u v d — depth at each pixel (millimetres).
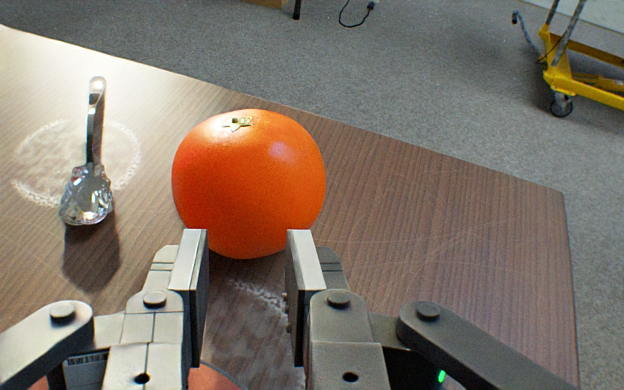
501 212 273
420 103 1644
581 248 1230
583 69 2039
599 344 1012
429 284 231
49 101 299
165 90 321
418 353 98
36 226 227
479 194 282
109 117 294
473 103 1690
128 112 300
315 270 122
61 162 261
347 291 111
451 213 268
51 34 1713
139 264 220
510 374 83
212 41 1786
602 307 1091
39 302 198
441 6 2315
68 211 231
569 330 218
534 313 223
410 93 1683
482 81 1816
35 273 208
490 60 1958
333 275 128
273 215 195
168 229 237
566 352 208
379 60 1827
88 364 93
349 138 306
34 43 348
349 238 247
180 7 1969
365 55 1842
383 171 287
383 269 234
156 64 1632
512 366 85
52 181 250
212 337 198
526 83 1858
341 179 278
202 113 307
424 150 306
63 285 206
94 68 331
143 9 1925
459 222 263
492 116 1645
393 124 1535
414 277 233
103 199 242
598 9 2702
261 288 219
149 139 284
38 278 206
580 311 1077
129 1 1968
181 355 80
